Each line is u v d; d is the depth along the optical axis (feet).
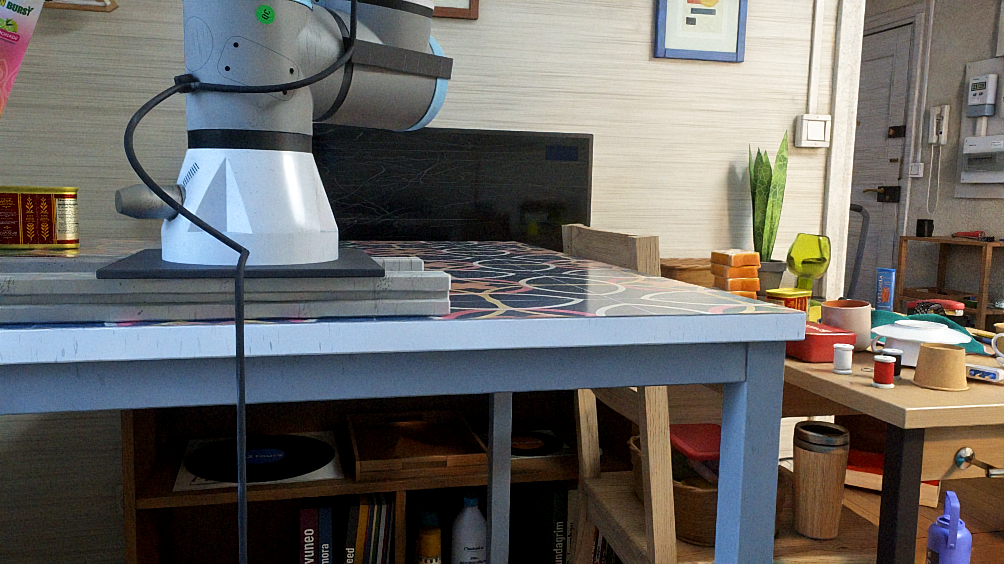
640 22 6.531
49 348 1.674
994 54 14.273
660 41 6.528
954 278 15.147
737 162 6.880
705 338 2.048
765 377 2.142
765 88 6.858
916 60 15.966
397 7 2.107
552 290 2.464
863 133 17.549
